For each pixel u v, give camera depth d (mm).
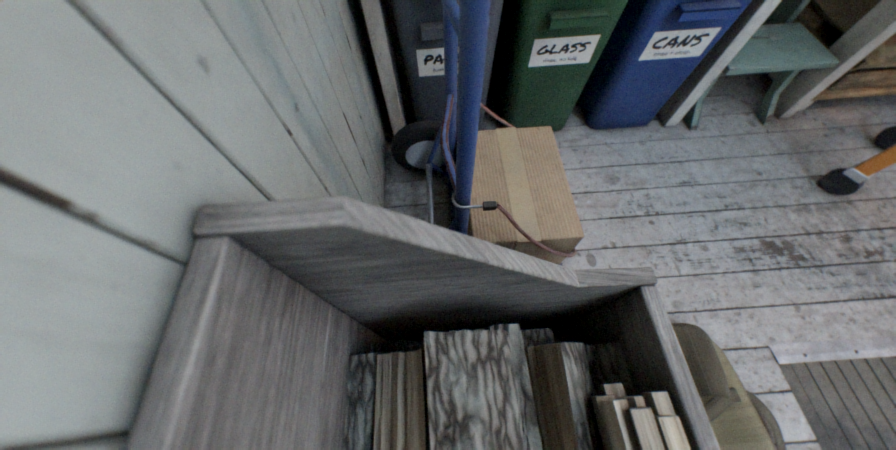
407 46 725
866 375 674
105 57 163
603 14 665
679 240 838
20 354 123
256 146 293
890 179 901
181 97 210
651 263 812
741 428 617
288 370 270
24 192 131
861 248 809
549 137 772
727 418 633
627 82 856
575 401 361
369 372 417
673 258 816
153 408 161
